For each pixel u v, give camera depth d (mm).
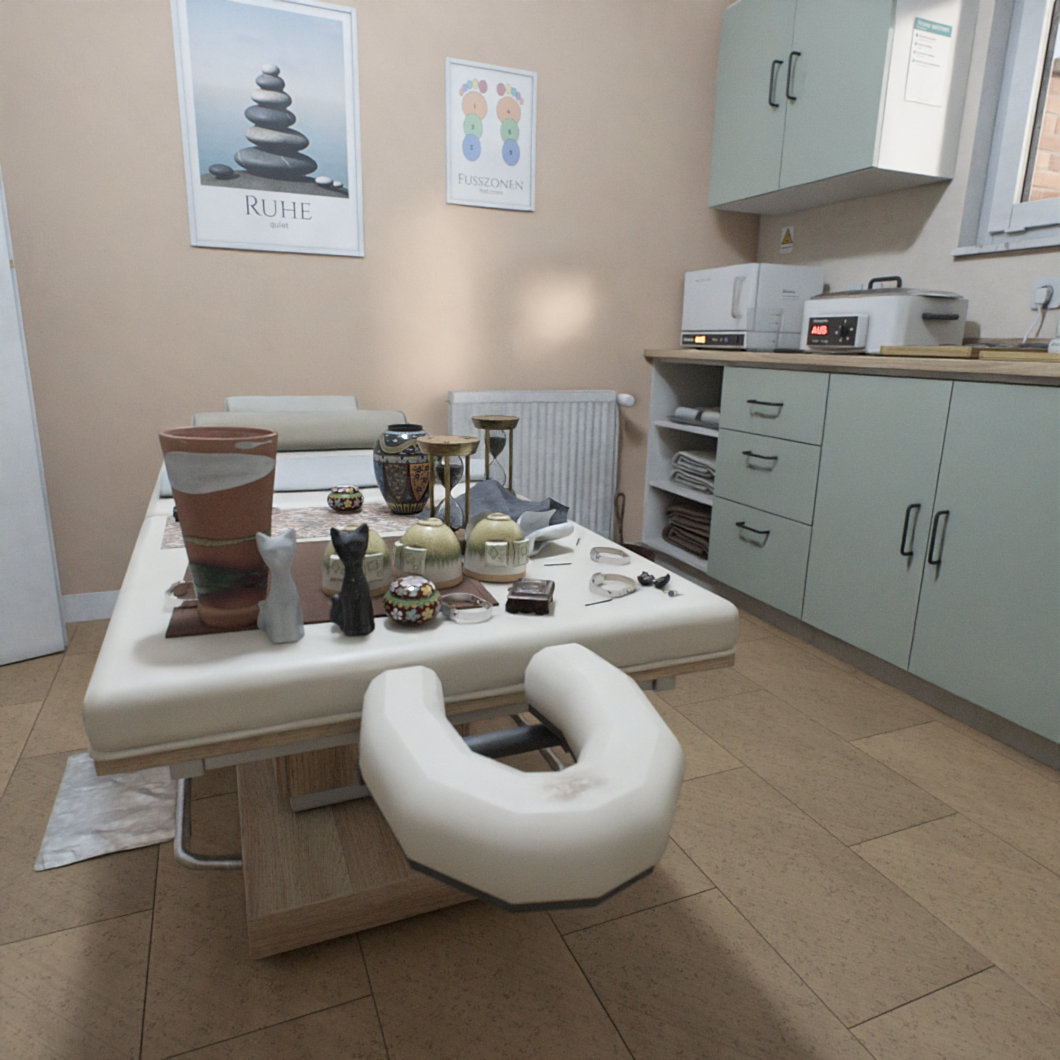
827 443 2189
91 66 2131
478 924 1217
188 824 1204
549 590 854
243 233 2373
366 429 2034
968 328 2287
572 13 2610
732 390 2569
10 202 2132
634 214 2876
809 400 2242
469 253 2668
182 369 2401
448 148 2546
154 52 2179
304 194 2414
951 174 2287
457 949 1166
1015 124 2164
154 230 2283
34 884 1283
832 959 1164
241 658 715
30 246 2174
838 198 2635
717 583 2831
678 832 1458
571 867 513
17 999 1062
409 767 565
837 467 2161
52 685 2004
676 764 606
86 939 1169
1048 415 1604
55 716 1843
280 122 2340
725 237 3053
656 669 875
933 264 2379
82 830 1414
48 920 1205
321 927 1130
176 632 764
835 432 2157
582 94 2690
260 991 1084
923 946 1193
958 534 1822
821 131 2332
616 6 2663
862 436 2069
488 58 2538
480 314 2735
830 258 2766
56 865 1324
